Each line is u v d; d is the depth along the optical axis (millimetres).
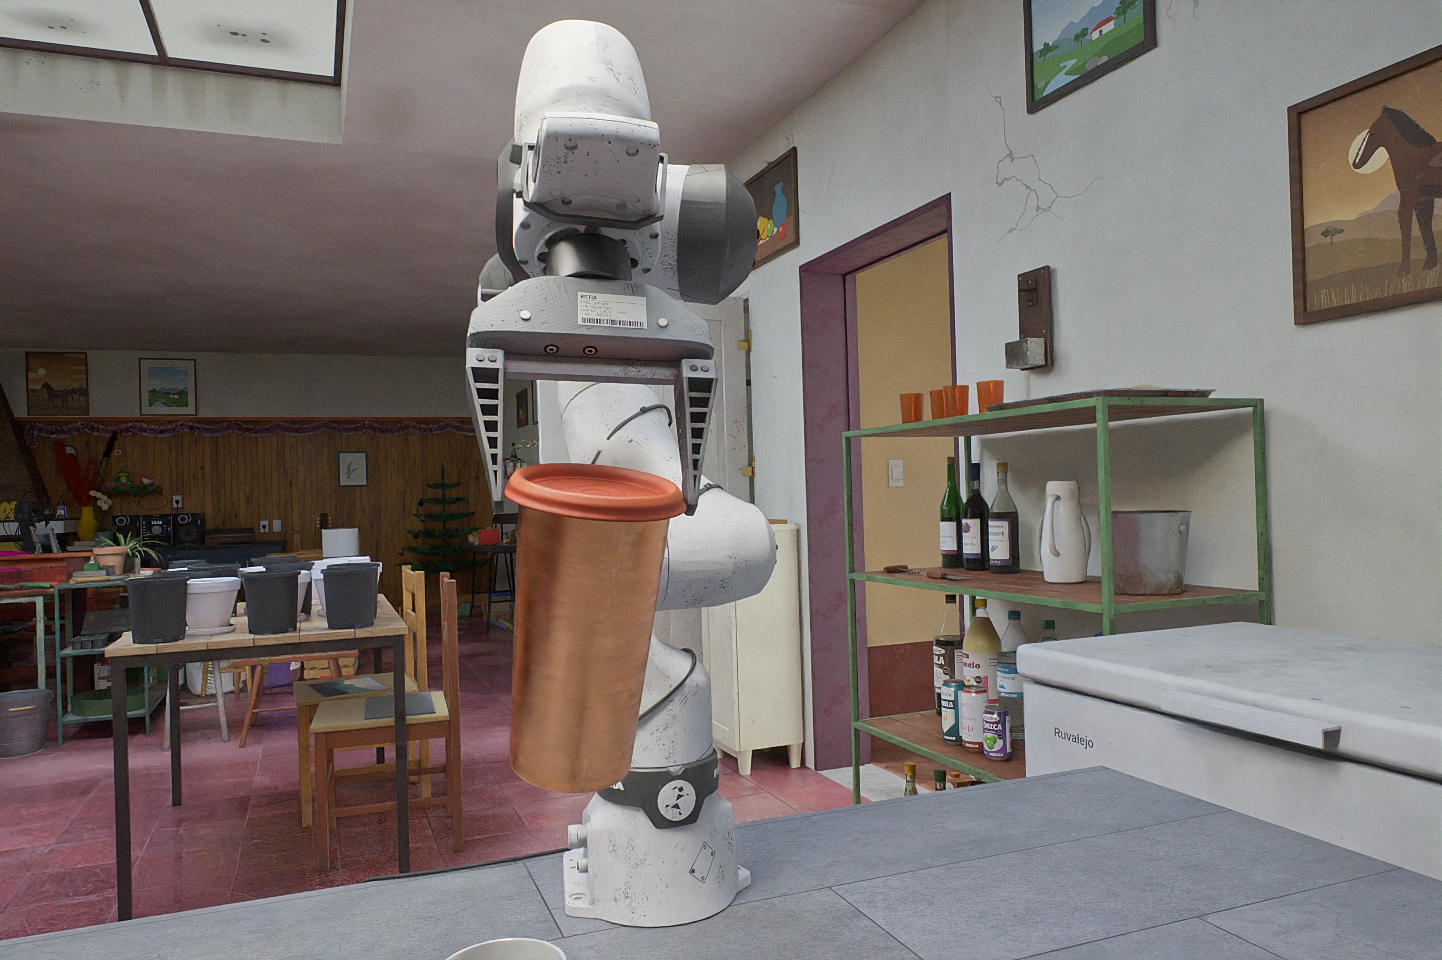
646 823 922
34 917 2818
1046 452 2726
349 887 1024
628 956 852
